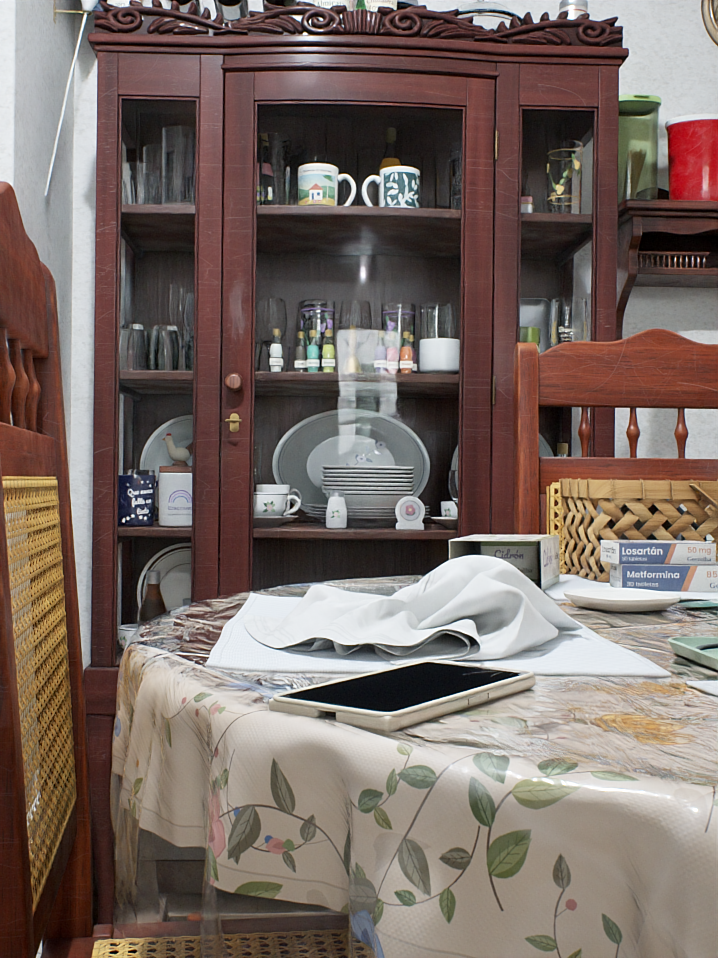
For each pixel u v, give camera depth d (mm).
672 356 1653
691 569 1272
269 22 2020
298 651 801
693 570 1272
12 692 687
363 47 2022
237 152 2034
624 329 2474
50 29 2191
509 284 2060
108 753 2019
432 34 2030
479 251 2053
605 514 1371
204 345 2037
